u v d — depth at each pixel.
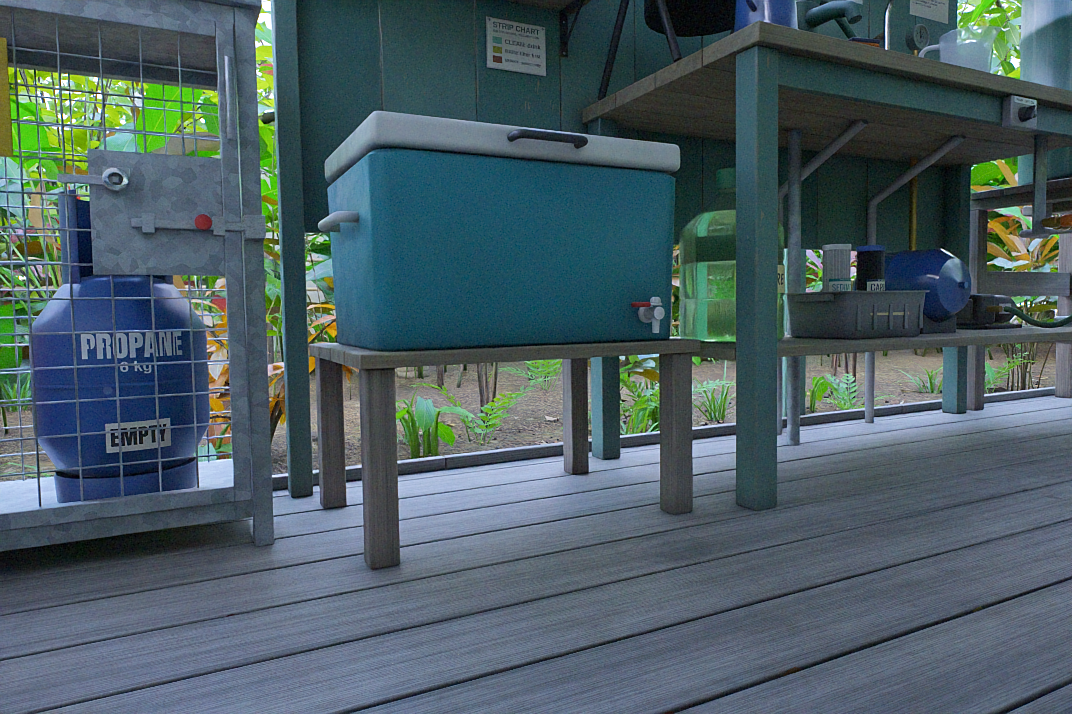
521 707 0.679
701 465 1.702
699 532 1.196
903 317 1.672
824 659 0.767
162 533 1.239
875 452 1.821
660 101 1.604
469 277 1.098
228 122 1.051
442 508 1.368
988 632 0.817
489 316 1.118
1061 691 0.692
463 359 1.083
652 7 1.612
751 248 1.293
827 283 1.686
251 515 1.152
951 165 2.408
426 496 1.459
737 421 1.344
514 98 1.696
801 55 1.325
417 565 1.061
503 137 1.108
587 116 1.758
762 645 0.795
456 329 1.094
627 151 1.214
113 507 1.042
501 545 1.146
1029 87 1.615
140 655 0.795
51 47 1.267
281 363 2.712
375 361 1.022
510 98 1.692
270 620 0.880
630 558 1.077
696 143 1.949
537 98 1.724
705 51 1.367
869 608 0.887
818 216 2.174
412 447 2.744
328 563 1.076
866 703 0.676
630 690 0.706
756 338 1.293
